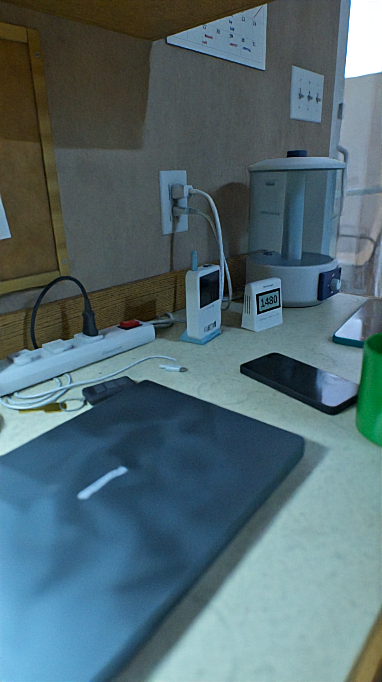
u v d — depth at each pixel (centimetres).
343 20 109.6
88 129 62.6
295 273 79.5
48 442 39.8
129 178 70.3
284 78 95.8
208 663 22.9
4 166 53.8
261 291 70.9
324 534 31.1
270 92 93.2
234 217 93.8
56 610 24.1
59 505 32.0
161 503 31.9
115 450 38.4
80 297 66.4
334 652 23.3
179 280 82.5
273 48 90.4
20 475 35.4
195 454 37.5
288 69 96.2
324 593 26.7
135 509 31.4
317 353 62.5
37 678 20.7
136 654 23.5
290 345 65.7
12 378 52.1
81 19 56.6
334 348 64.1
